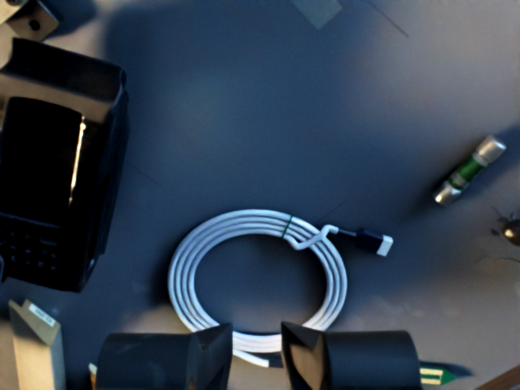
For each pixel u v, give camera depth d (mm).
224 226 506
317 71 452
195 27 441
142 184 499
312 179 491
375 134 473
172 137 480
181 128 476
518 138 470
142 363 160
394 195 495
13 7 420
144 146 484
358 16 434
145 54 451
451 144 474
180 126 475
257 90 460
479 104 460
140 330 566
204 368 183
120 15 440
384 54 445
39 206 481
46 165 467
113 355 161
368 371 160
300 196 499
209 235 512
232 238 519
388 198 497
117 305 554
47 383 562
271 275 534
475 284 530
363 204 500
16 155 462
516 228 479
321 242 512
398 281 532
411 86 455
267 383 589
